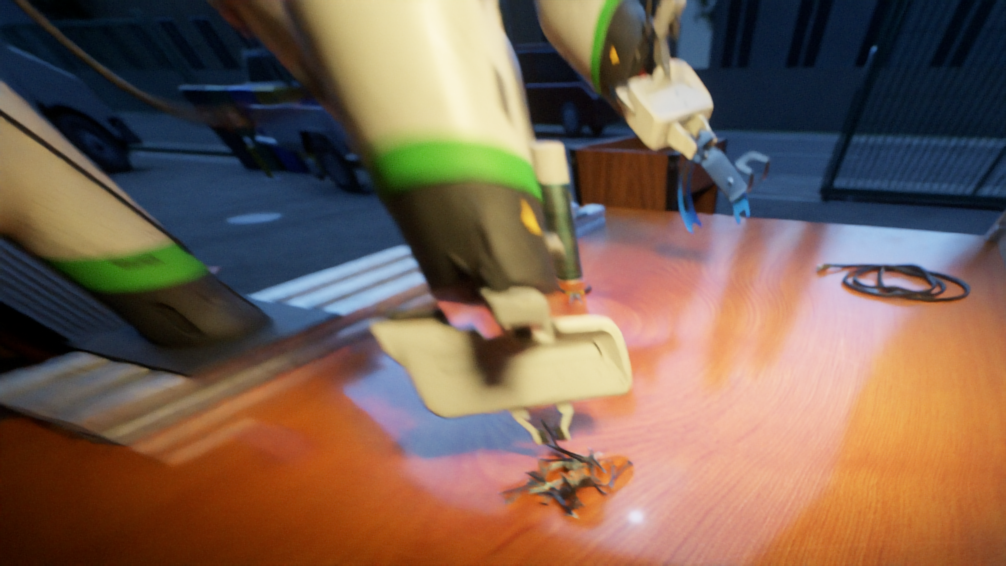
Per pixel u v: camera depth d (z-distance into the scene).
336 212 4.111
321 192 4.786
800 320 0.546
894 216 3.957
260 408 0.406
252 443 0.368
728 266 0.696
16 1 0.178
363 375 0.449
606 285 0.635
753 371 0.454
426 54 0.139
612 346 0.273
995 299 0.594
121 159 5.650
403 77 0.141
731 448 0.362
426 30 0.135
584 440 0.370
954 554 0.282
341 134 4.215
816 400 0.414
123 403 0.350
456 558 0.281
